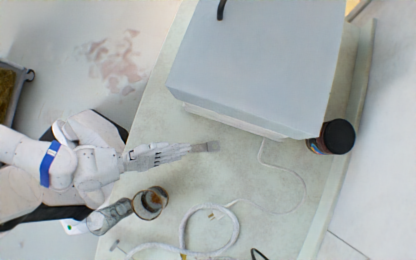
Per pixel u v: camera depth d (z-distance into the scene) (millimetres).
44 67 1642
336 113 725
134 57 1627
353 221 519
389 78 540
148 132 732
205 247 705
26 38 1666
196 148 704
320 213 671
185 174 722
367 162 549
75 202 925
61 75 1633
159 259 705
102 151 590
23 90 1634
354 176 590
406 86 464
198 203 715
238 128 728
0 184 571
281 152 720
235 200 702
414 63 452
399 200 391
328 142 565
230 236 706
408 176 388
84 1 1673
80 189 556
